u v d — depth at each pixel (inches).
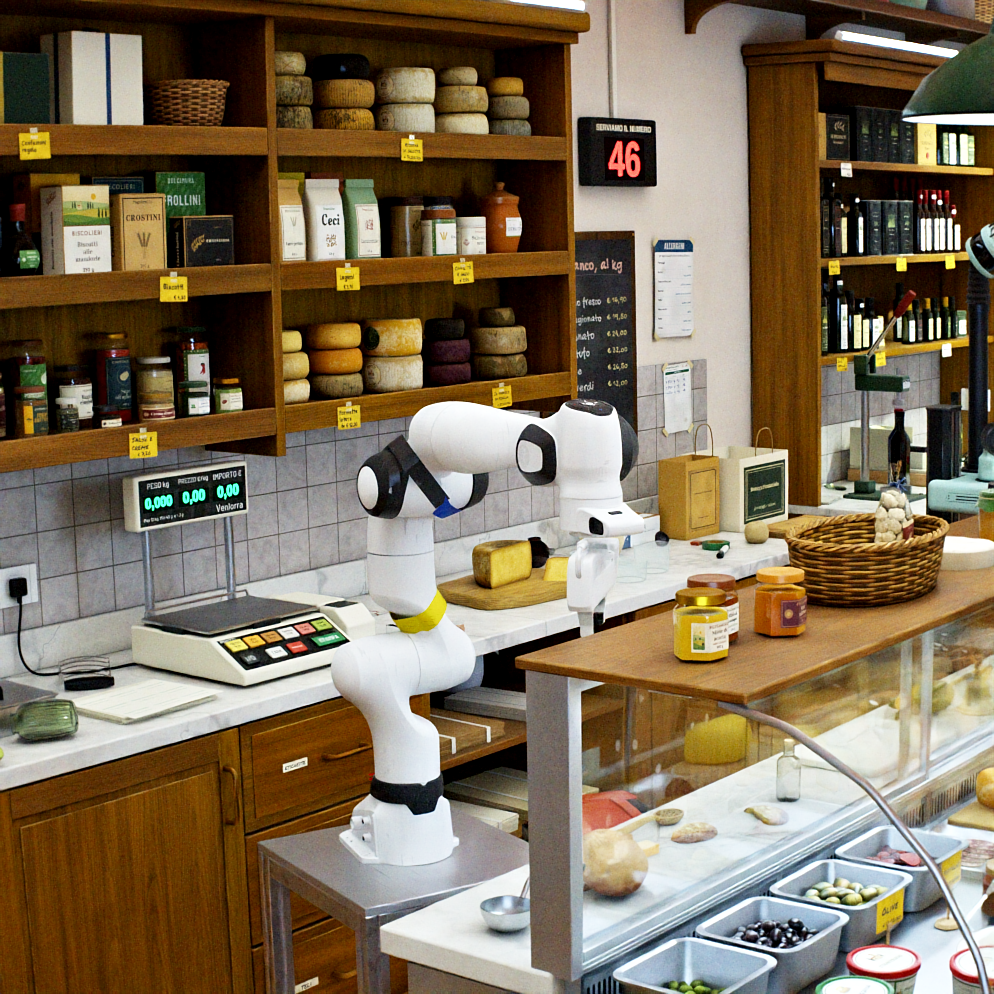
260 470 178.27
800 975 96.56
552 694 90.67
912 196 269.50
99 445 151.04
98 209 151.39
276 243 164.65
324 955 155.76
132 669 158.65
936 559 104.28
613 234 218.09
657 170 225.59
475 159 198.86
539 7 187.43
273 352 165.51
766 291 241.53
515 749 198.24
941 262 284.58
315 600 165.42
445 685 124.94
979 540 113.89
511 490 207.72
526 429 106.43
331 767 154.97
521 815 182.01
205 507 163.07
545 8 188.21
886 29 267.70
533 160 198.52
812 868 107.81
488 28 183.34
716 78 234.29
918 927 105.36
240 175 165.57
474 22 181.68
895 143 256.37
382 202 188.32
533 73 197.11
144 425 154.58
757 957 94.71
